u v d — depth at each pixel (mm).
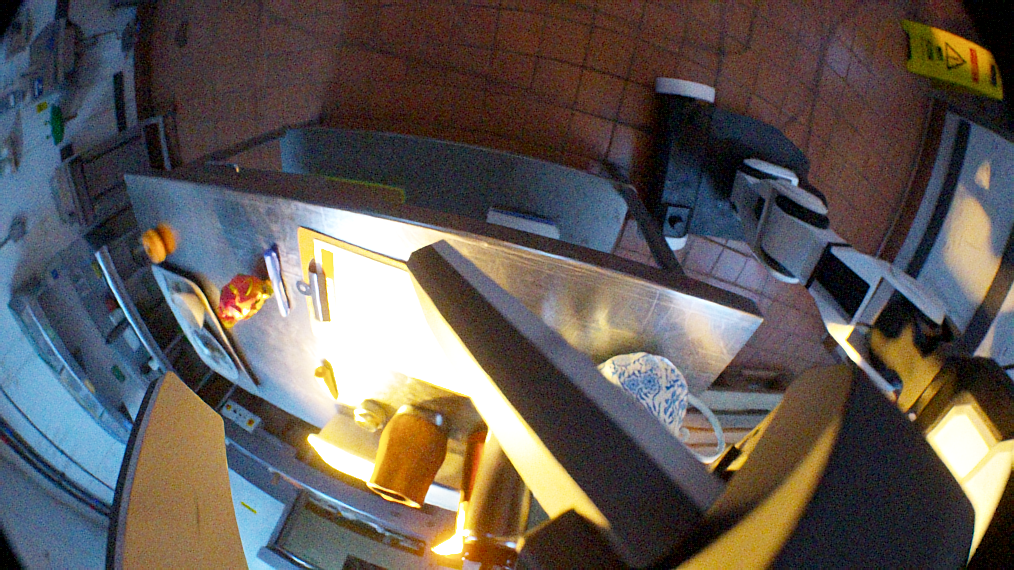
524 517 283
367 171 998
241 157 1325
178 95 1104
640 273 332
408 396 554
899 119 430
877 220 753
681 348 365
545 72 922
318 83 1052
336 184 1004
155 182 388
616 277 327
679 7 660
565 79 923
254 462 2049
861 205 766
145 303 1619
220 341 671
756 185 570
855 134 621
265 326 546
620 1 708
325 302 439
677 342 361
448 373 476
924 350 134
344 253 379
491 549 246
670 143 808
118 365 1301
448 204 1018
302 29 899
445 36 895
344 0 821
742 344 340
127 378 1396
